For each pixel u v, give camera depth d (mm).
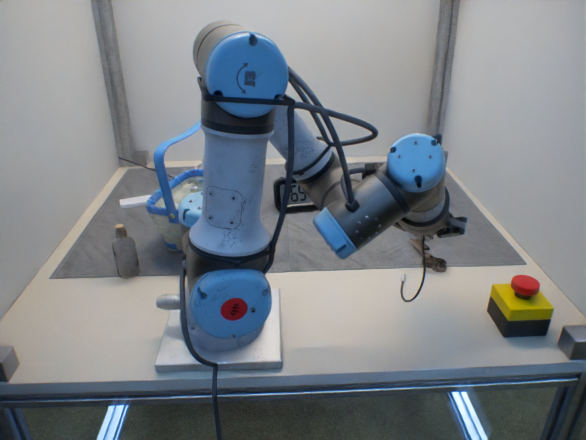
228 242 505
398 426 1424
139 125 1396
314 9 1273
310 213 1115
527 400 1501
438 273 886
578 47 760
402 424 1430
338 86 1369
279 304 784
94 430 1420
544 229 880
